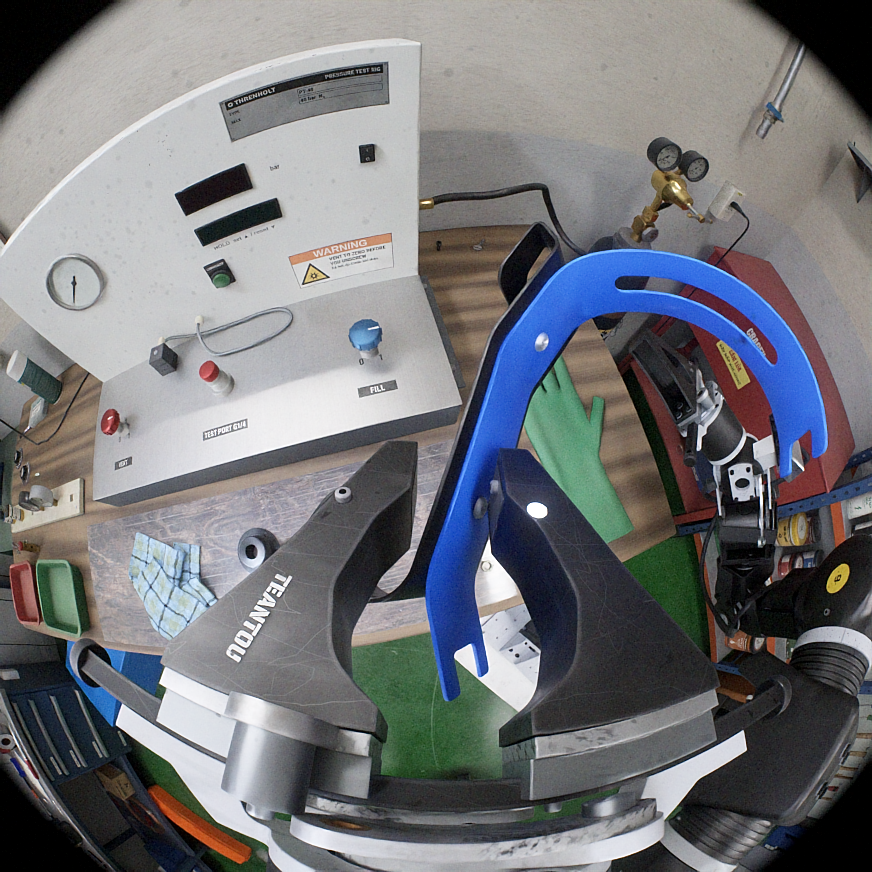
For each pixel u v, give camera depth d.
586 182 0.498
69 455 0.408
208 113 0.140
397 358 0.404
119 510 0.390
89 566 0.350
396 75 0.168
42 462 0.396
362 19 0.156
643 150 0.401
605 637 0.051
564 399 0.468
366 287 0.439
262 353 0.403
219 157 0.191
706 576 1.074
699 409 0.250
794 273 0.610
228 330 0.414
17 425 0.474
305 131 0.203
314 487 0.421
